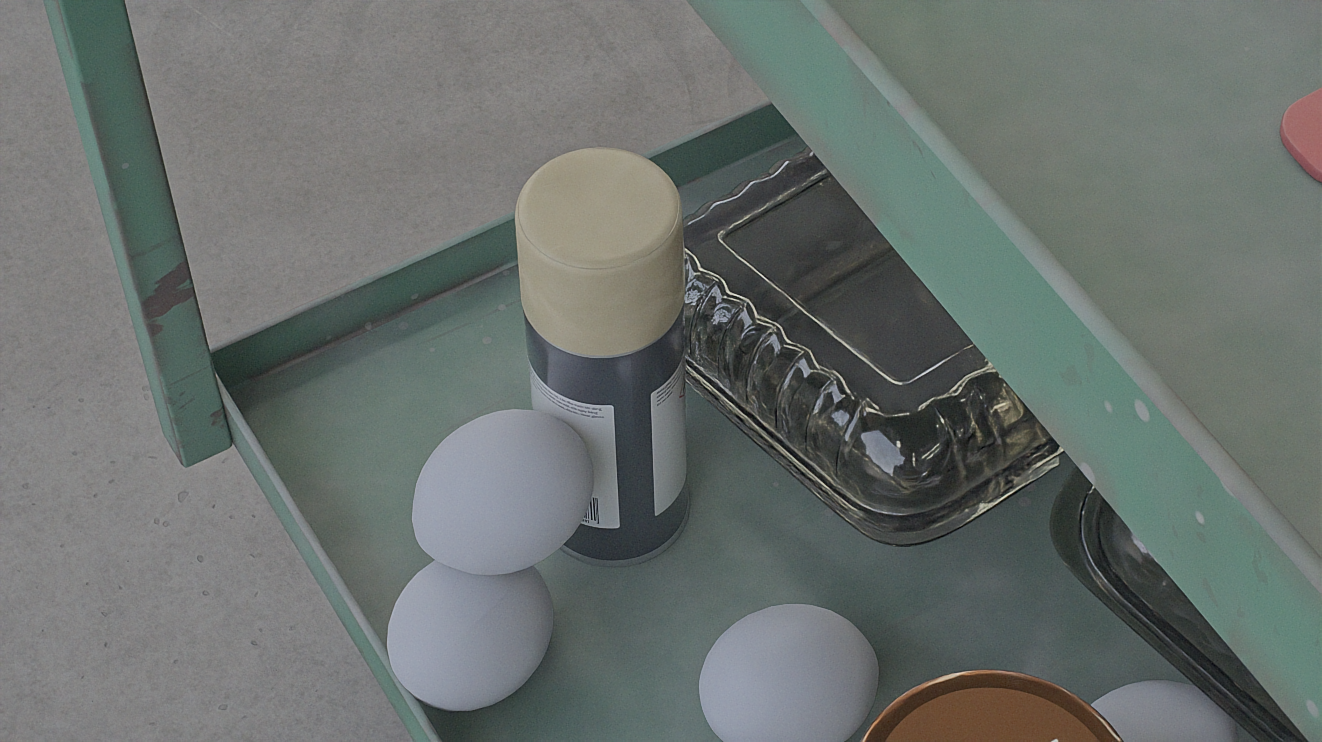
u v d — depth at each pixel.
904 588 1.161
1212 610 0.413
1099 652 1.139
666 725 1.121
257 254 1.496
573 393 1.076
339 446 1.211
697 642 1.146
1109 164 0.471
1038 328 0.426
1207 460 0.395
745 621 1.085
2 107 1.567
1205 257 0.458
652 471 1.123
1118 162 0.471
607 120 1.553
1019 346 0.435
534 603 1.101
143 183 1.066
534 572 1.116
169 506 1.393
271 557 1.373
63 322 1.469
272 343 1.225
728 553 1.173
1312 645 0.389
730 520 1.184
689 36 1.593
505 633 1.087
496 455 1.063
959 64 0.486
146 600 1.358
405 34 1.598
